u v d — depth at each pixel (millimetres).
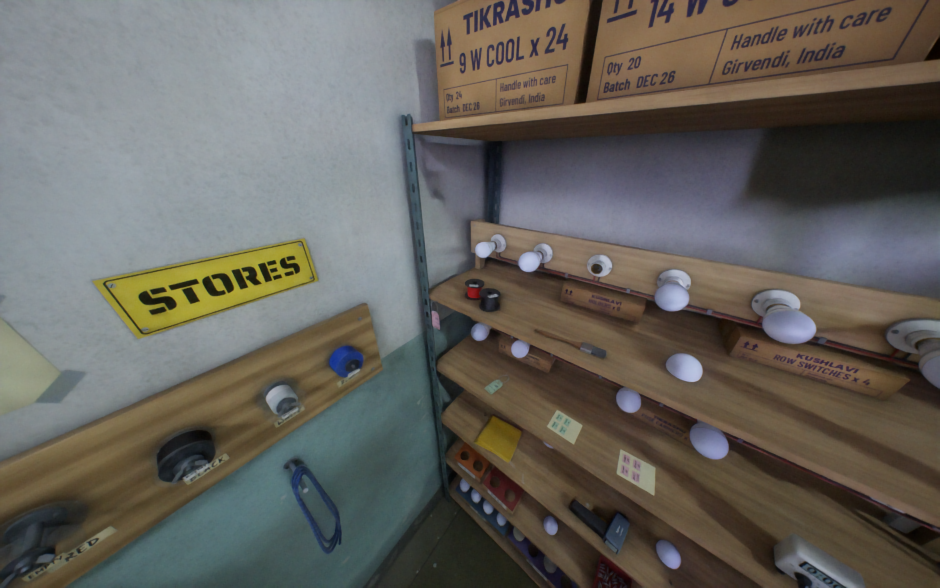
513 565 1192
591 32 410
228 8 357
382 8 509
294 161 465
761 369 506
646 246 722
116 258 341
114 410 378
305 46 433
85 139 300
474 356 984
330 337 601
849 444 372
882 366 439
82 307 331
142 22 308
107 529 394
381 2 504
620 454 656
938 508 304
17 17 254
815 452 362
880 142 445
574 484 864
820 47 266
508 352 975
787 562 455
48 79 274
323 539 711
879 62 248
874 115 365
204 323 430
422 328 884
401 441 973
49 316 314
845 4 249
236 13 364
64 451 341
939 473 338
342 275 599
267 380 517
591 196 763
